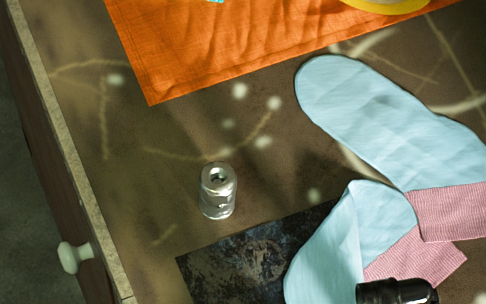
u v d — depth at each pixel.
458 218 0.930
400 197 0.936
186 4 1.010
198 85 0.975
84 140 0.950
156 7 1.007
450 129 0.965
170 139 0.953
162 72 0.979
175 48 0.990
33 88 1.129
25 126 1.670
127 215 0.923
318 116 0.965
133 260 0.906
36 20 0.998
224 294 0.896
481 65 0.996
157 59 0.985
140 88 0.973
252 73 0.983
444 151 0.956
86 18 1.001
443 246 0.919
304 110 0.968
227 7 1.010
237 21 1.004
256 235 0.918
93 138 0.951
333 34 1.002
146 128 0.957
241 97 0.973
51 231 1.886
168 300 0.893
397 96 0.976
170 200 0.930
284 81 0.981
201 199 0.904
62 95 0.967
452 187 0.942
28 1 1.006
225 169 0.884
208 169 0.883
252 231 0.920
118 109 0.964
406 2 0.981
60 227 1.717
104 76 0.977
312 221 0.925
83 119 0.958
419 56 0.997
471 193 0.940
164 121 0.960
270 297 0.896
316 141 0.958
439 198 0.937
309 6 1.014
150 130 0.956
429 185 0.942
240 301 0.894
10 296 1.835
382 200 0.933
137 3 1.008
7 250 1.868
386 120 0.964
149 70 0.980
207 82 0.977
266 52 0.992
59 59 0.982
